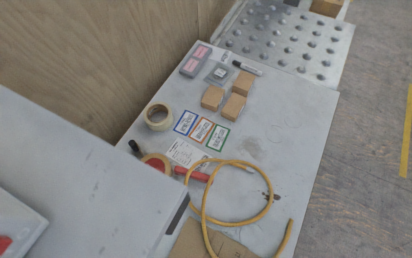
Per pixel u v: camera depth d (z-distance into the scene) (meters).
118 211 0.164
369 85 2.016
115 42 0.669
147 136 0.772
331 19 1.112
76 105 0.634
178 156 0.736
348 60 2.162
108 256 0.150
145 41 0.797
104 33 0.618
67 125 0.198
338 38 1.035
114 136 0.866
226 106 0.789
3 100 0.211
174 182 0.174
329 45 1.025
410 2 2.595
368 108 1.898
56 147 0.188
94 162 0.182
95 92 0.679
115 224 0.160
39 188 0.172
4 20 0.404
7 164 0.181
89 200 0.168
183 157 0.735
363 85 2.016
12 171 0.179
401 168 1.646
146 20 0.755
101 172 0.178
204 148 0.751
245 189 0.686
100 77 0.673
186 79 0.893
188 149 0.748
